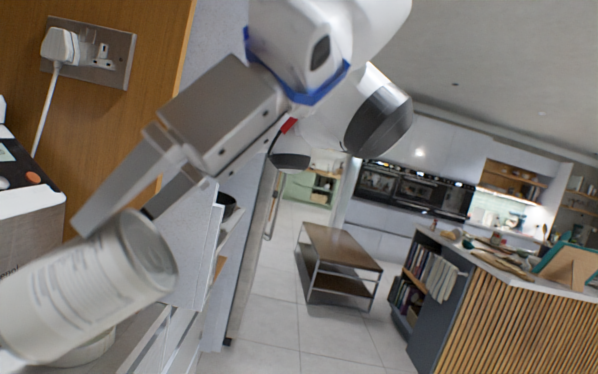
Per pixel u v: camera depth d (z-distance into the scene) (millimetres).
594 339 1747
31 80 423
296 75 228
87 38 406
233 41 462
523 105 3130
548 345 1743
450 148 3924
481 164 3966
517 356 1750
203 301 538
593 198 4505
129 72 423
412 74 3204
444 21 1985
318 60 212
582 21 1502
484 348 1747
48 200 372
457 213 4104
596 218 4682
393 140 329
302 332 2042
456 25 1990
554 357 1761
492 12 1717
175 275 242
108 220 202
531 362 1762
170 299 535
